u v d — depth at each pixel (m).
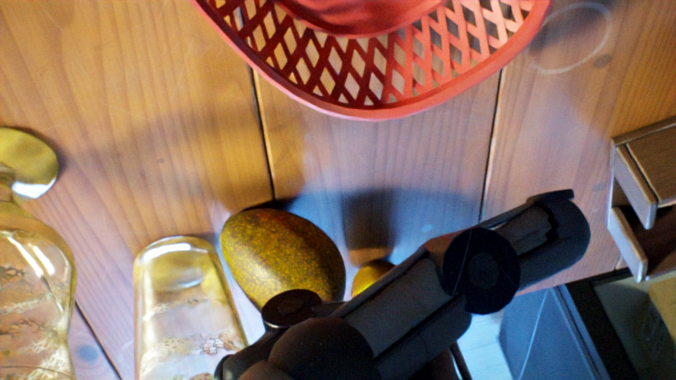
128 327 0.688
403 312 0.160
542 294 2.137
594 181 0.698
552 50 0.559
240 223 0.586
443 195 0.657
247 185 0.586
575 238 0.172
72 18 0.442
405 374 0.158
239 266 0.580
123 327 0.686
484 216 0.696
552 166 0.665
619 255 0.819
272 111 0.535
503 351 2.625
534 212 0.174
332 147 0.578
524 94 0.587
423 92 0.496
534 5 0.460
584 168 0.679
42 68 0.462
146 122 0.514
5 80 0.462
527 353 2.382
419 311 0.160
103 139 0.516
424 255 0.169
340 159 0.590
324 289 0.576
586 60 0.576
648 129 0.651
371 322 0.158
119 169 0.540
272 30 0.484
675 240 0.723
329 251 0.585
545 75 0.577
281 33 0.462
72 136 0.507
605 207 0.736
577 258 0.174
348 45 0.494
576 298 1.948
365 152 0.591
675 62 0.603
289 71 0.460
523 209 0.177
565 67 0.576
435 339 0.159
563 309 2.011
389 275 0.166
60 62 0.462
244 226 0.583
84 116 0.498
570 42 0.557
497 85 0.573
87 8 0.440
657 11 0.555
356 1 0.477
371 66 0.496
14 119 0.485
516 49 0.476
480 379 2.970
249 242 0.576
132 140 0.523
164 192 0.569
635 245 0.697
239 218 0.589
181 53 0.480
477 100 0.579
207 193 0.582
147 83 0.490
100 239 0.590
